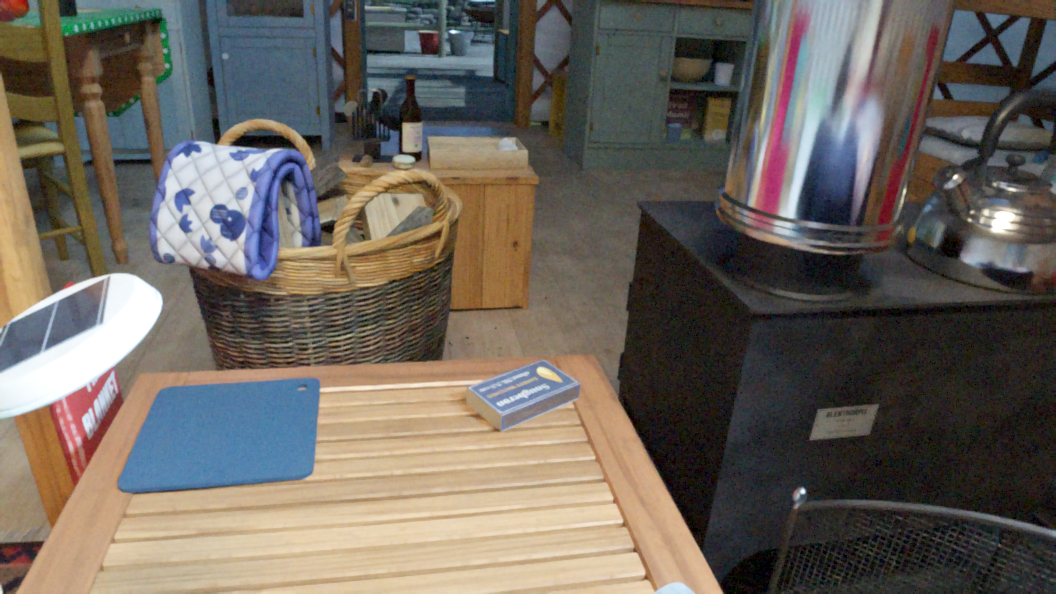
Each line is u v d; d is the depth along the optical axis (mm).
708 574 572
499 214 1910
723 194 780
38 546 1106
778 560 624
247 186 951
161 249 988
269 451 679
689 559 586
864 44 622
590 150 3577
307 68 3511
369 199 1022
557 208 2969
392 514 619
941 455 901
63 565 537
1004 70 3269
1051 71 3329
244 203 947
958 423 881
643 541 603
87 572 533
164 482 628
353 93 4265
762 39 686
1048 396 895
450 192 1329
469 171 1898
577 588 564
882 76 632
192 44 3219
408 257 1128
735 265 821
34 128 1915
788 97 671
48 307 338
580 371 863
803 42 646
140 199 2804
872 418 845
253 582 540
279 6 3433
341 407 773
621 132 3559
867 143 658
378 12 7985
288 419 730
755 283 781
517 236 1947
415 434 732
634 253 2526
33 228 726
